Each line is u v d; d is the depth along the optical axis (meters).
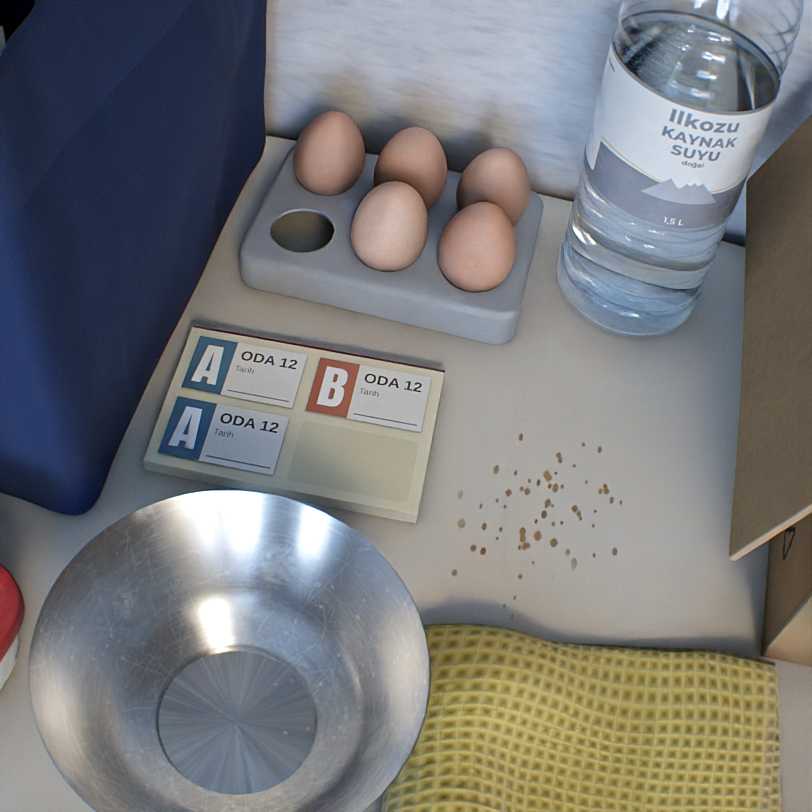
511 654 0.471
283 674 0.479
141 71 0.422
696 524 0.549
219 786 0.444
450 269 0.588
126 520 0.444
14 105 0.339
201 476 0.535
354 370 0.577
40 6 0.350
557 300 0.633
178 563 0.466
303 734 0.463
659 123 0.497
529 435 0.573
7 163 0.343
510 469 0.560
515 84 0.643
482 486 0.552
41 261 0.389
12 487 0.509
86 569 0.435
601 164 0.544
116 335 0.492
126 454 0.544
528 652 0.476
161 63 0.436
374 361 0.582
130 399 0.540
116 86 0.407
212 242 0.615
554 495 0.552
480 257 0.575
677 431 0.583
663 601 0.520
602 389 0.596
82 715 0.420
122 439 0.550
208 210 0.578
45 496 0.503
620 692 0.481
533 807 0.443
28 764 0.441
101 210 0.428
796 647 0.490
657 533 0.544
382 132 0.698
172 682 0.471
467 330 0.604
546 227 0.669
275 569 0.473
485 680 0.459
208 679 0.474
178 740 0.455
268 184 0.672
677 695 0.478
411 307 0.600
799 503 0.419
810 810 0.457
